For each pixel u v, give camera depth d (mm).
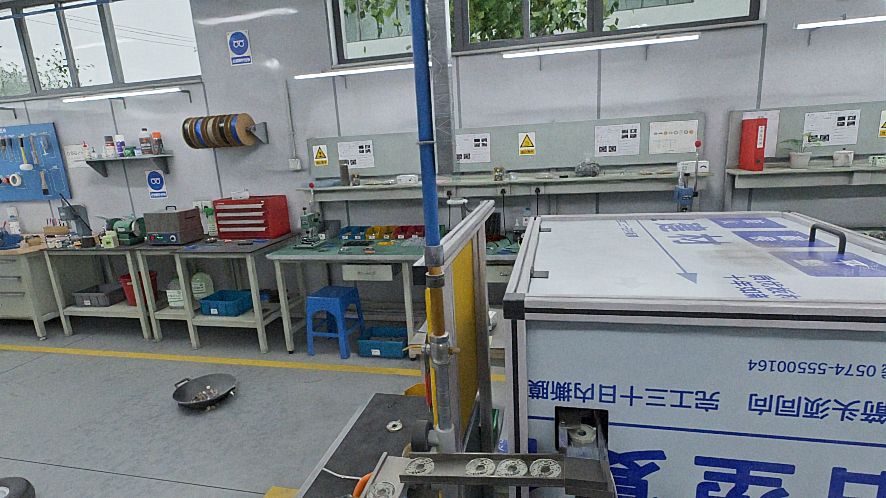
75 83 4363
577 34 3294
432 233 641
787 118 2989
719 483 657
